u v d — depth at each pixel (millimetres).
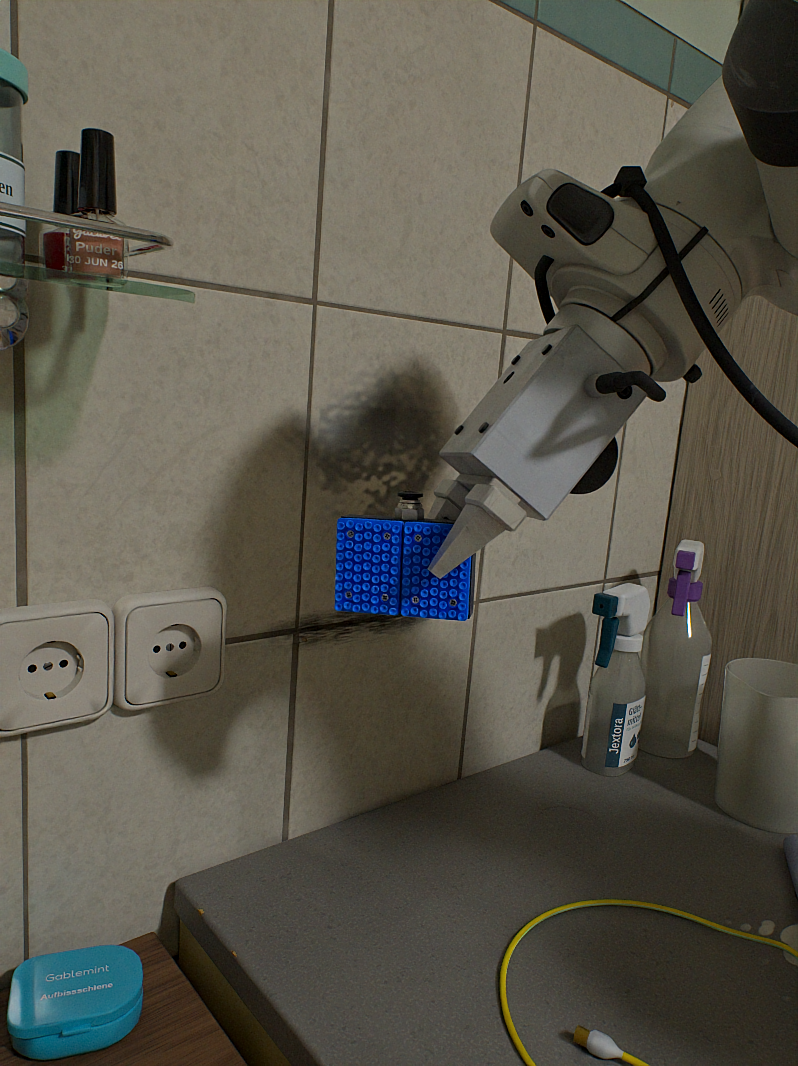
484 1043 459
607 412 390
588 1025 478
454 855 642
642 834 696
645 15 743
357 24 555
